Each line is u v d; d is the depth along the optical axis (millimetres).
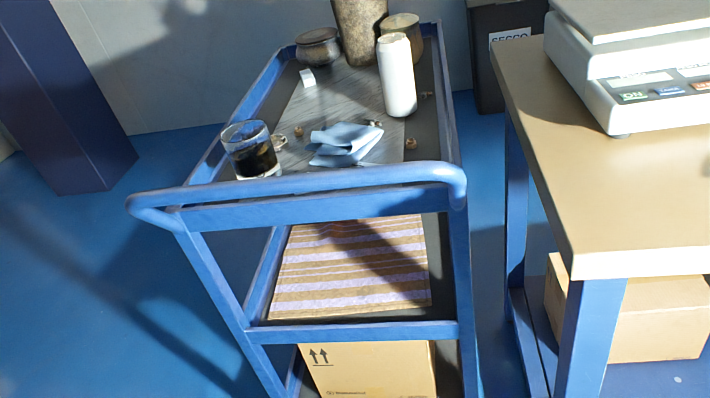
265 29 2725
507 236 1203
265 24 2706
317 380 1114
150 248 2141
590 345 602
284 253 1144
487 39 2247
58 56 2396
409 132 869
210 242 2086
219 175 886
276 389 1066
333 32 1214
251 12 2670
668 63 603
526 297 1289
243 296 1764
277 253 1168
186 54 2878
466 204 664
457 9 2540
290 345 1533
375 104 993
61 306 1931
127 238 2247
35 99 2326
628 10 651
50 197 2773
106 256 2160
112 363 1624
